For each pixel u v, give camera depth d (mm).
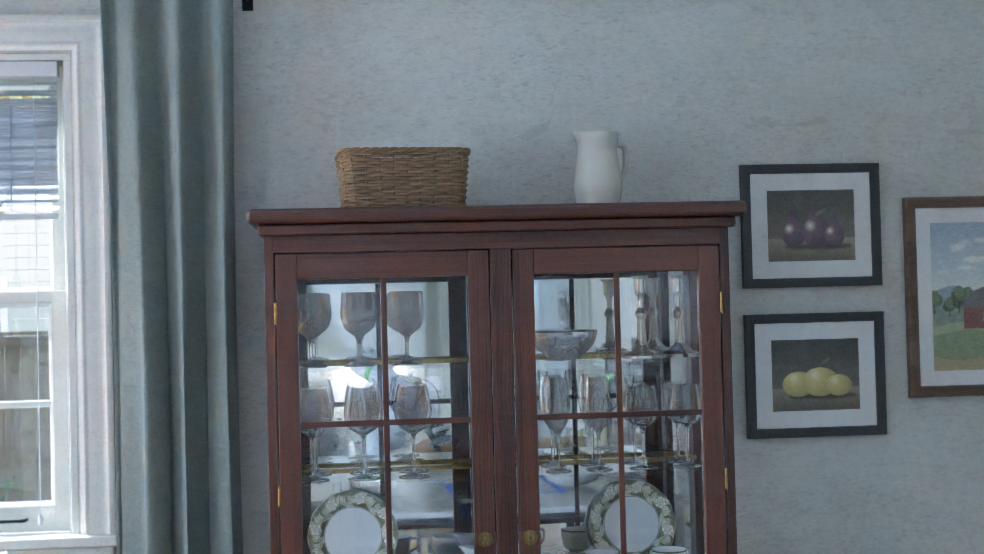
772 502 3751
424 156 3357
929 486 3797
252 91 3635
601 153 3471
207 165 3549
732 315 3752
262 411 3618
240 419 3611
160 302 3516
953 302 3802
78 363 3565
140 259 3482
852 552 3770
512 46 3709
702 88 3759
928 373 3790
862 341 3773
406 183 3353
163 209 3547
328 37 3659
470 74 3695
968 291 3807
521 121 3706
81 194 3569
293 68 3648
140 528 3495
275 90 3642
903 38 3821
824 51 3797
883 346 3770
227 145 3518
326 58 3657
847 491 3773
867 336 3774
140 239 3483
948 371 3796
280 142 3640
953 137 3828
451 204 3375
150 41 3534
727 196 3759
